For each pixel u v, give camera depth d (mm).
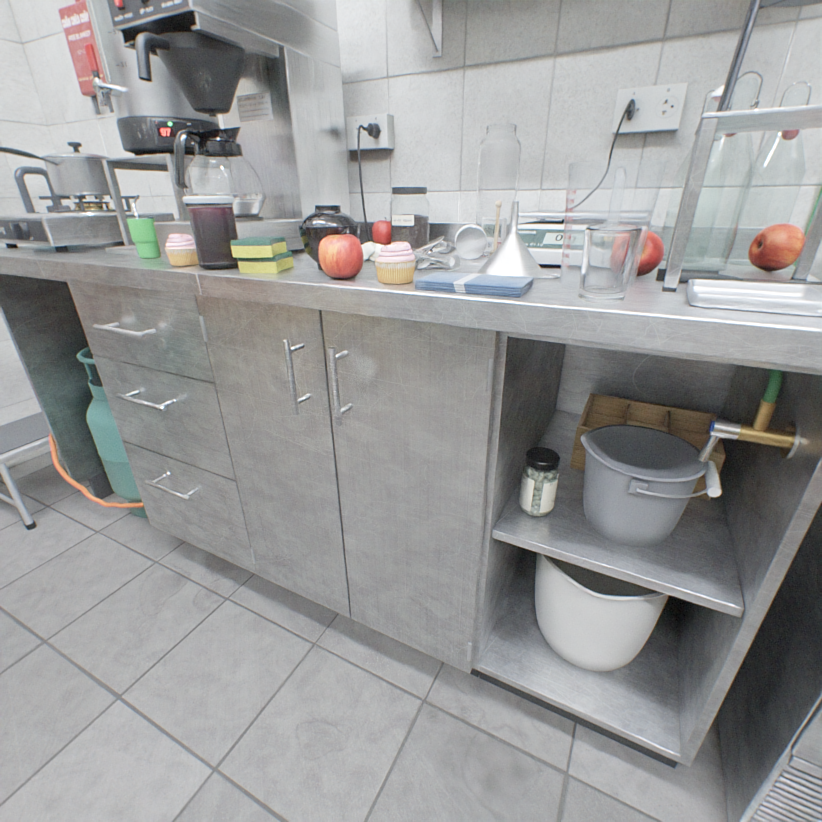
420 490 778
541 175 1025
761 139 836
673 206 935
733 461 852
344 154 1119
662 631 994
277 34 873
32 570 1334
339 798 819
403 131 1127
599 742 900
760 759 665
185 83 835
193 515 1199
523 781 841
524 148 1019
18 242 1163
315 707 966
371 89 1122
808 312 465
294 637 1121
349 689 1001
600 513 740
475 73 1005
